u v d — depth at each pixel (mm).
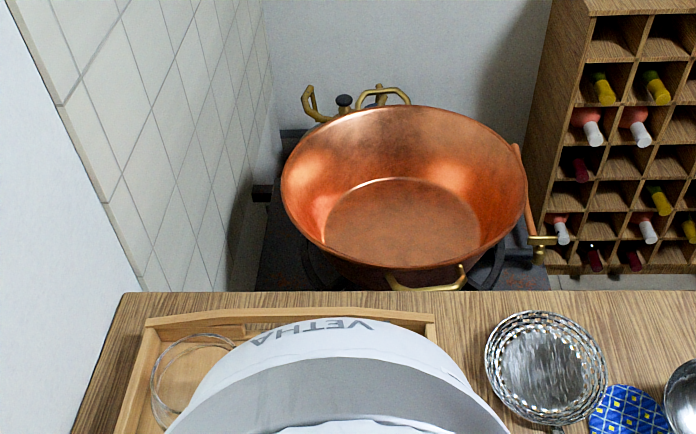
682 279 1694
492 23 1448
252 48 1305
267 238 1194
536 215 1565
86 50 568
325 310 565
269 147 1538
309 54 1522
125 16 656
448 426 90
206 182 952
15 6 461
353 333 145
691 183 1479
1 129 454
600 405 535
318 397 91
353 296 637
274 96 1616
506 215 935
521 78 1554
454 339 594
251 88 1290
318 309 566
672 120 1399
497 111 1629
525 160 1678
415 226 1049
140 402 543
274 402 92
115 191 626
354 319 156
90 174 583
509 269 1111
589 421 525
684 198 1519
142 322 625
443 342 592
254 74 1322
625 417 526
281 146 1723
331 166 1077
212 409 99
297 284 1108
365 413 87
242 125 1203
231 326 577
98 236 607
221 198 1039
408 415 89
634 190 1469
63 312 539
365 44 1498
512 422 531
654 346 579
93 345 594
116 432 506
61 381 534
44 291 509
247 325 617
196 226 898
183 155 842
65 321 542
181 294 649
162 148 762
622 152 1491
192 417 102
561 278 1715
